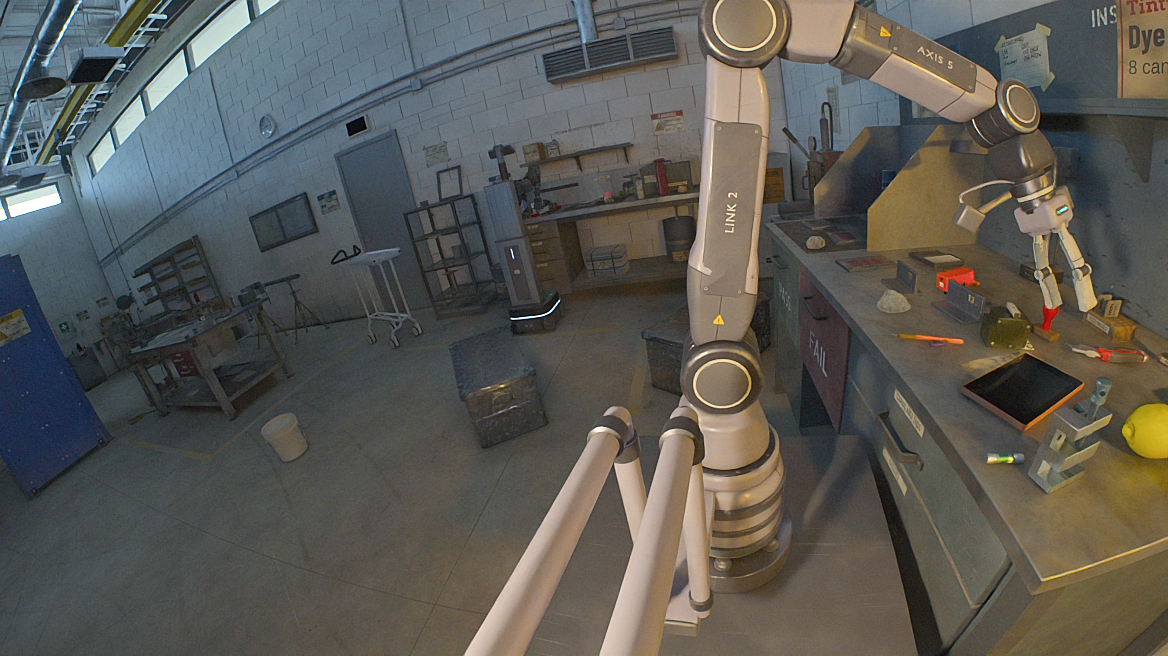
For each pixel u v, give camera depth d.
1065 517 0.297
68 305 5.367
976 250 1.060
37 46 1.793
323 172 4.338
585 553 0.652
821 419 1.574
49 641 0.846
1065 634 0.386
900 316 0.790
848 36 0.283
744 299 0.407
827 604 0.478
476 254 4.347
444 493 1.843
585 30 3.139
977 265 0.954
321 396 3.103
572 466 1.894
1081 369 0.481
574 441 2.067
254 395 3.411
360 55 3.654
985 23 0.798
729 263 0.395
